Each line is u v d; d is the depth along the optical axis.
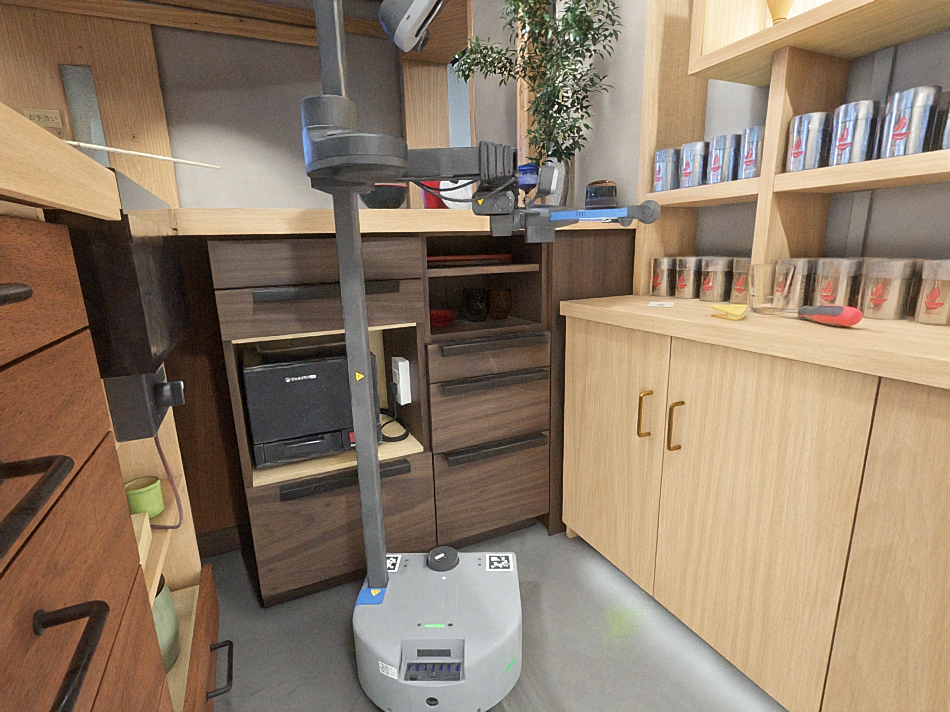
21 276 0.346
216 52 2.622
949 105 0.742
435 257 1.259
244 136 2.756
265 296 0.958
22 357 0.343
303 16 2.745
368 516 0.983
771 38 0.900
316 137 0.691
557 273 1.279
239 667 1.030
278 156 2.849
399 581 1.043
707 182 1.129
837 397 0.704
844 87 1.013
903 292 0.833
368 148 0.657
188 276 1.242
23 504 0.233
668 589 1.068
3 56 2.249
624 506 1.168
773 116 0.963
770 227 1.004
